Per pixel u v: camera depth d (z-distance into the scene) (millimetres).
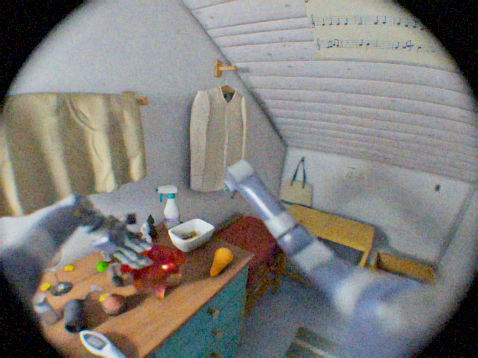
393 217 1861
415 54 688
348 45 786
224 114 1147
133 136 704
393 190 1805
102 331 513
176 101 964
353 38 743
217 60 1076
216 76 1114
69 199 425
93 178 657
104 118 615
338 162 2000
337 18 683
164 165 1015
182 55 910
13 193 458
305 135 1814
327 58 901
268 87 1297
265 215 540
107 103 613
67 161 567
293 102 1370
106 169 660
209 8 822
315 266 451
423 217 1721
